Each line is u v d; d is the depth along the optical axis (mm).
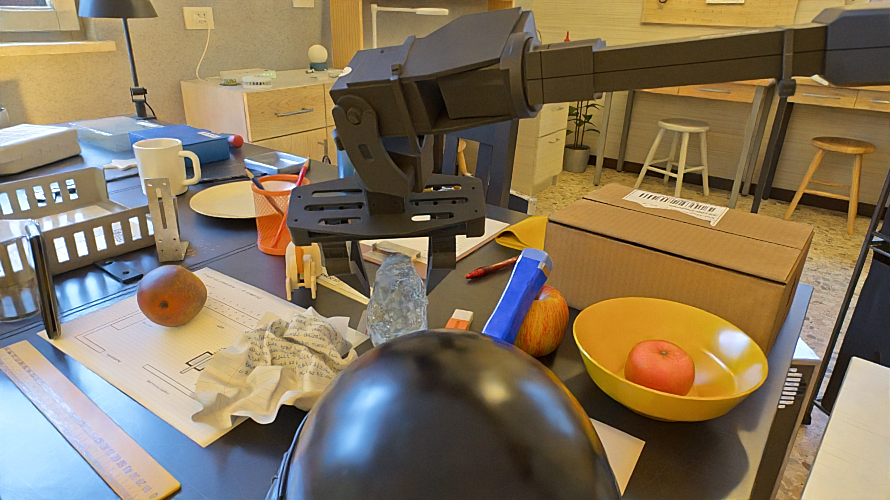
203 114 2157
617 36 3879
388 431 288
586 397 551
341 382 346
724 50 259
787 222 694
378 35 2984
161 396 535
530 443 286
